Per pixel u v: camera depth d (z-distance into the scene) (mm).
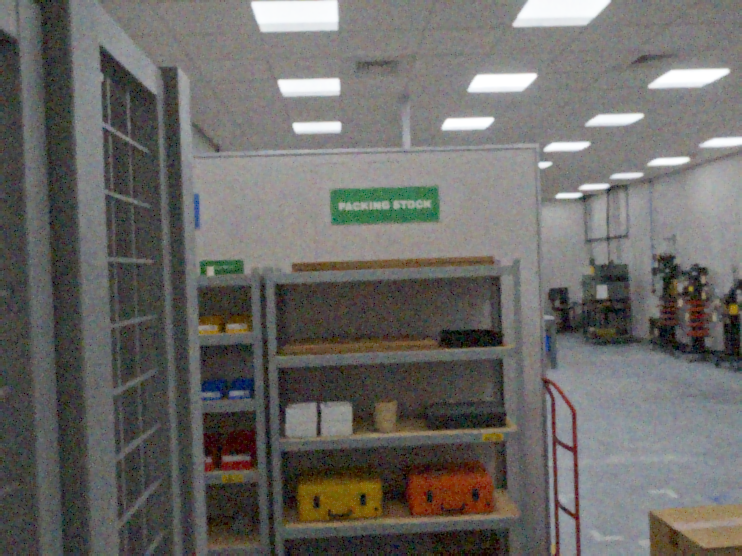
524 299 3803
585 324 17600
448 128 8704
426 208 3771
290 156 3741
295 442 3284
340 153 3753
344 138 9093
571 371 11494
